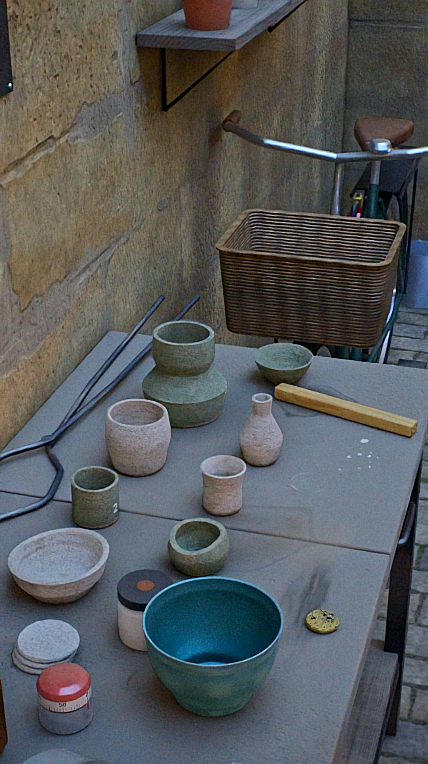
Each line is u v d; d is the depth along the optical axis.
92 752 1.329
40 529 1.725
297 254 2.721
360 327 2.489
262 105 3.317
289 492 1.811
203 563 1.592
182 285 2.796
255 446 1.852
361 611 1.552
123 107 2.275
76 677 1.349
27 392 2.000
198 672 1.306
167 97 2.509
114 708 1.392
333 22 4.142
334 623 1.521
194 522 1.650
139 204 2.440
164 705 1.396
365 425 1.996
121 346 2.253
